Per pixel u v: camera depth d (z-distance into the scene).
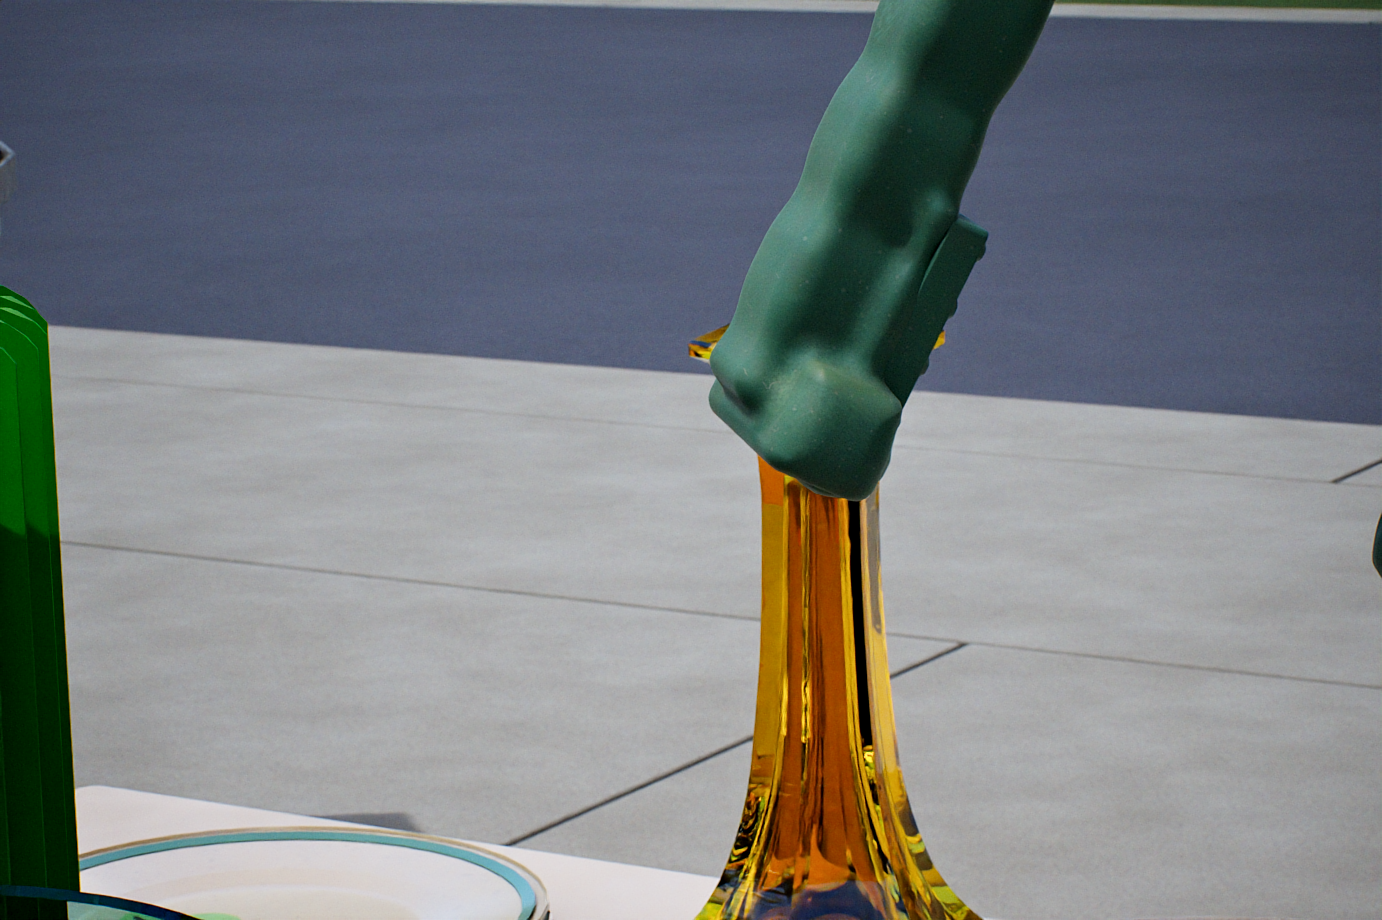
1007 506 5.700
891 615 5.047
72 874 0.658
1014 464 6.006
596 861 1.383
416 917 1.285
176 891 1.312
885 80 0.527
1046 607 5.070
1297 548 5.377
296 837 1.348
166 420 6.551
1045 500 5.735
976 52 0.526
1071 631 4.938
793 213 0.537
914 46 0.525
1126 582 5.199
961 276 0.532
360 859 1.332
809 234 0.529
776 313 0.530
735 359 0.536
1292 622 4.956
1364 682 4.651
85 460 6.219
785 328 0.530
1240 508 5.646
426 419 6.502
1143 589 5.157
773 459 0.527
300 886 1.319
